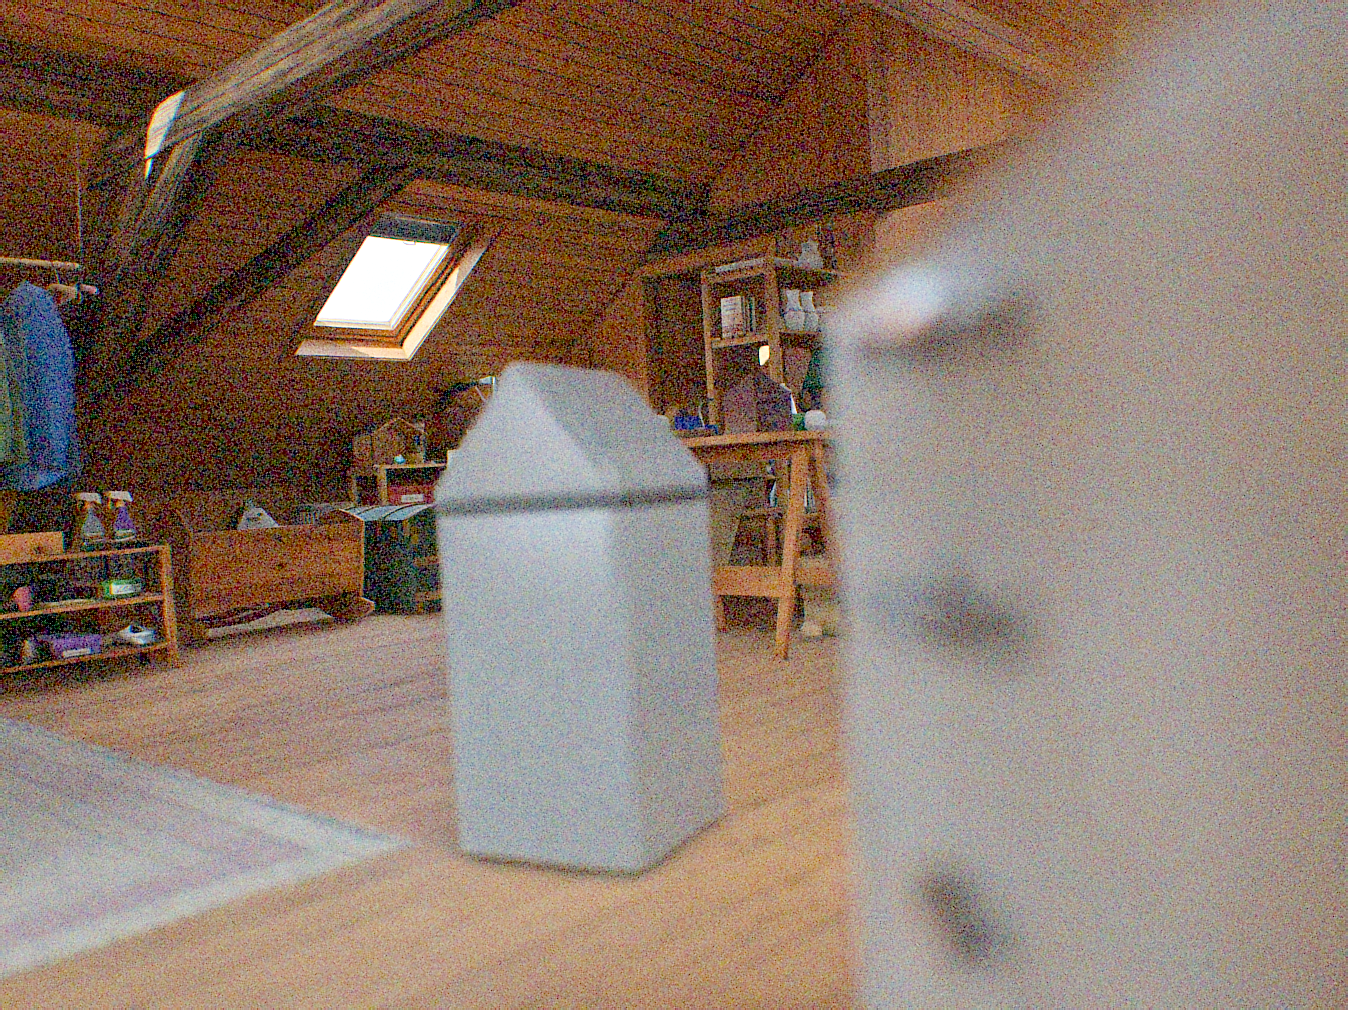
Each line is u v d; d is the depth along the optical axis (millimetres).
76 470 4190
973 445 524
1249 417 283
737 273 5681
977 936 503
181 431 6682
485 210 6215
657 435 2088
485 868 1977
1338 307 244
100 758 2982
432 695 3621
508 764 1960
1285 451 268
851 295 807
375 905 1834
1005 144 457
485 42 5203
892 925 781
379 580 6088
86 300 4996
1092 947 406
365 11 3442
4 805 2567
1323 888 263
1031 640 451
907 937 733
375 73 3728
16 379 4274
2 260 4208
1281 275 265
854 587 861
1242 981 303
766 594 3947
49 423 4096
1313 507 258
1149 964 357
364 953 1647
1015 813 487
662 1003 1437
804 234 6514
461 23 3365
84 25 4258
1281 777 278
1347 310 241
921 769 664
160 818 2386
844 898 1744
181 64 4587
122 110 4458
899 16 6399
